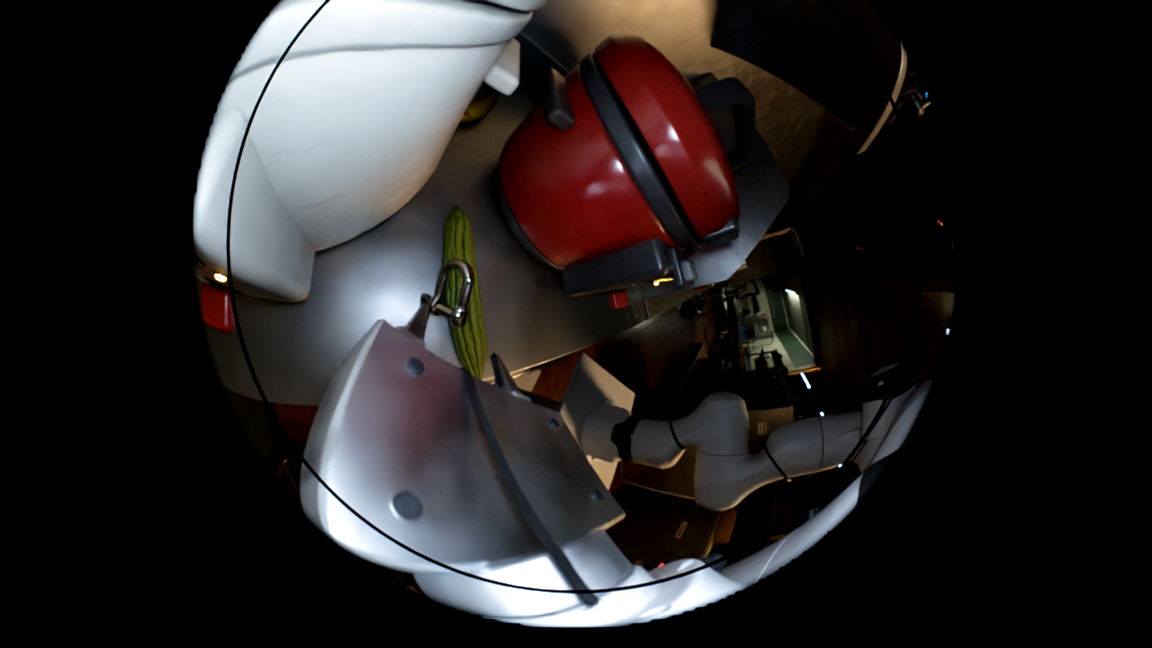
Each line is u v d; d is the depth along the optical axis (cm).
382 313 14.1
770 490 78.6
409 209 18.7
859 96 11.7
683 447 29.1
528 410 8.3
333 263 11.9
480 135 29.0
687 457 74.6
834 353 175.3
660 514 75.5
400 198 13.0
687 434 29.7
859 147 17.3
